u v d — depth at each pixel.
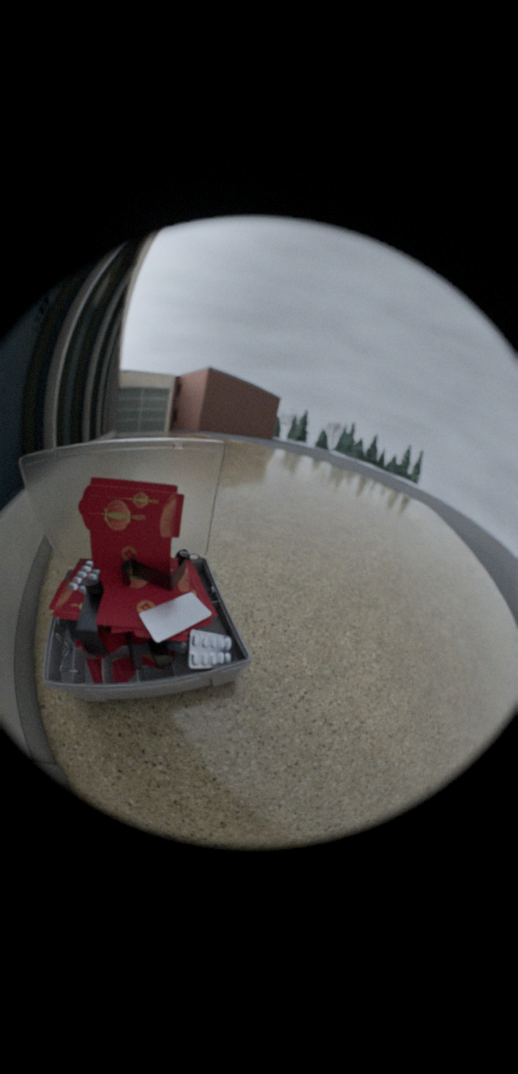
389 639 0.479
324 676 0.376
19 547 0.265
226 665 0.265
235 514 1.113
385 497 3.063
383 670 0.378
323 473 3.564
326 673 0.384
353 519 1.454
